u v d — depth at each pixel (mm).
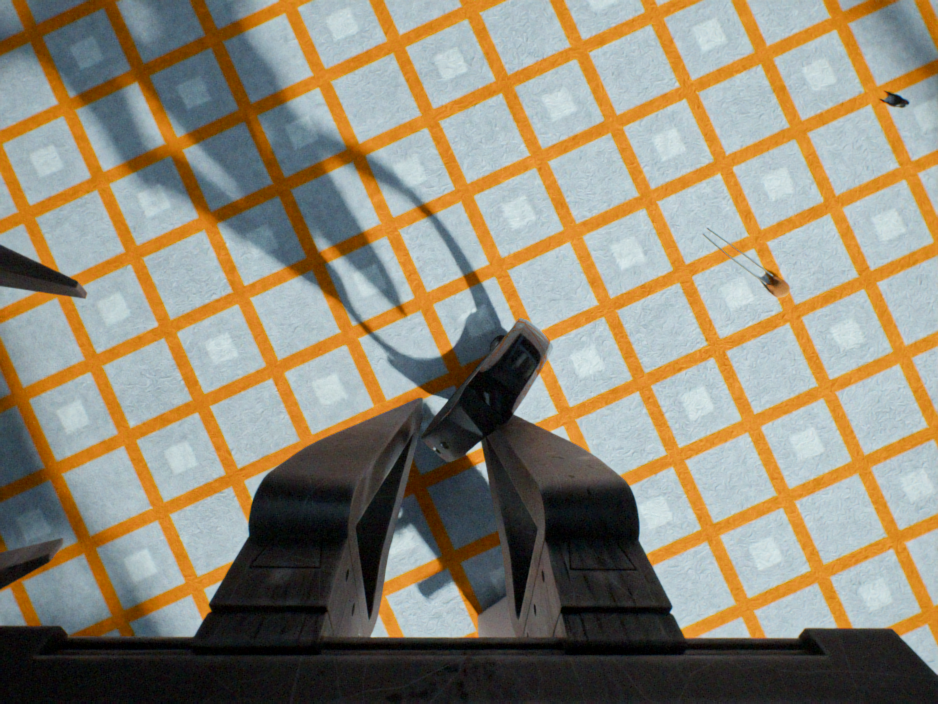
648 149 168
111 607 170
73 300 170
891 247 168
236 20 170
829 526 168
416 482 169
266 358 169
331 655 53
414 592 169
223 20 170
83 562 170
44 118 170
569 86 169
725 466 168
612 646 53
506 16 169
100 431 170
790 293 168
